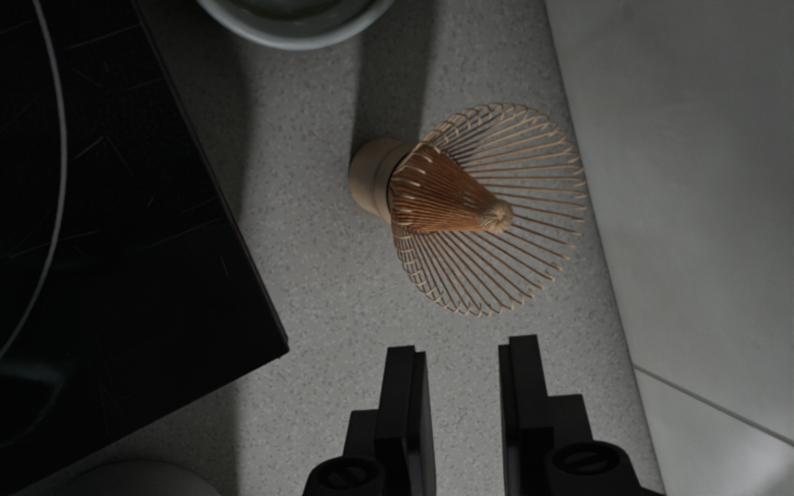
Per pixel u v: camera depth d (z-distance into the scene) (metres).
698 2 0.298
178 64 0.351
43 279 0.309
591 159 0.398
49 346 0.318
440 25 0.371
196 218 0.315
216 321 0.330
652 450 0.478
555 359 0.442
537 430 0.148
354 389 0.420
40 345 0.317
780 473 0.381
